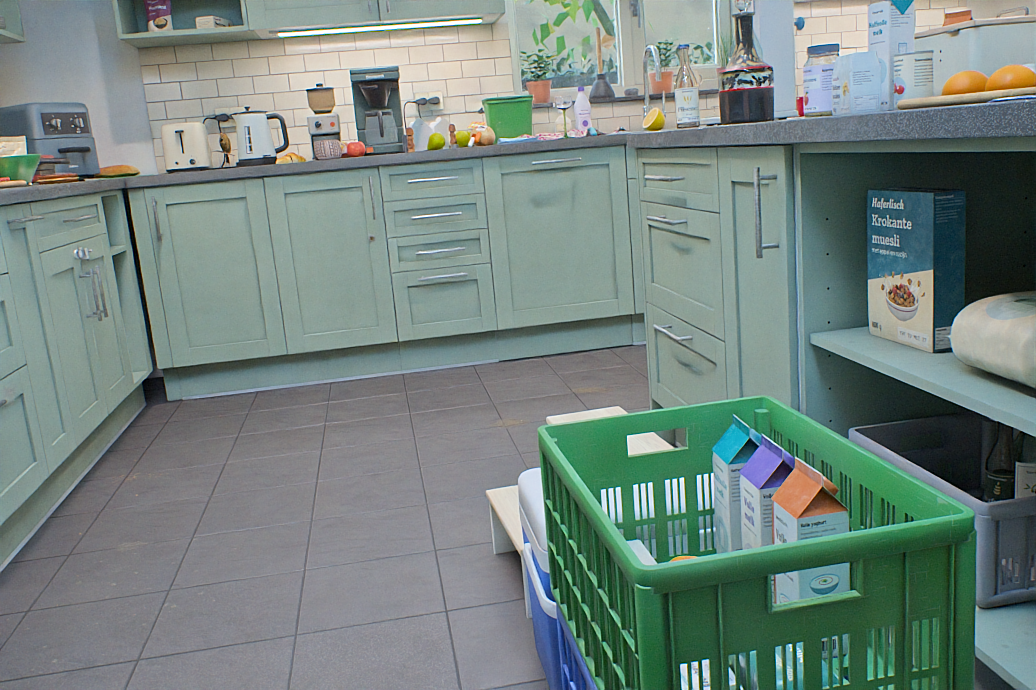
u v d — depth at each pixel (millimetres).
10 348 2335
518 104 4077
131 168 3959
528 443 2891
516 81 4485
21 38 3545
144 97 4078
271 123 4176
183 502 2641
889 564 909
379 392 3670
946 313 1508
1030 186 1751
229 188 3637
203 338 3738
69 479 2825
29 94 4002
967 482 1799
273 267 3722
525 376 3719
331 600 1977
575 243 3911
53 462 2533
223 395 3844
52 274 2700
